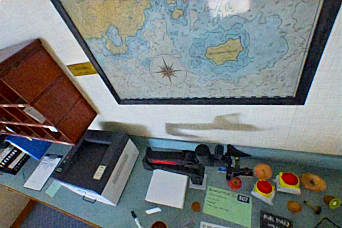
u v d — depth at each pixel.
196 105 0.850
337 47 0.491
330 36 0.478
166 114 0.980
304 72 0.542
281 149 0.876
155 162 0.910
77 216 1.100
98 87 1.000
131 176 1.170
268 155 0.919
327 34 0.450
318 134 0.737
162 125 1.075
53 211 2.239
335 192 0.776
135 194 1.073
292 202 0.772
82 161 1.111
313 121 0.697
